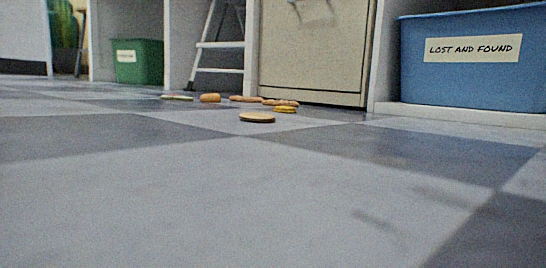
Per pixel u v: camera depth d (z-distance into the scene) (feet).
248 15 4.077
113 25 7.110
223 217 0.671
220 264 0.507
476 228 0.694
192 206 0.719
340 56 3.426
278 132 1.762
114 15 7.101
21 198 0.728
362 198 0.825
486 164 1.281
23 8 7.995
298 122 2.213
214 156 1.166
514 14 2.613
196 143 1.368
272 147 1.368
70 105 2.453
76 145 1.229
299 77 3.767
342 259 0.539
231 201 0.758
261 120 2.081
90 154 1.109
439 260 0.558
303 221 0.672
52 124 1.636
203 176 0.932
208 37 5.654
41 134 1.391
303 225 0.654
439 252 0.584
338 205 0.769
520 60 2.628
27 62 8.126
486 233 0.673
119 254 0.522
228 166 1.047
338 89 3.467
